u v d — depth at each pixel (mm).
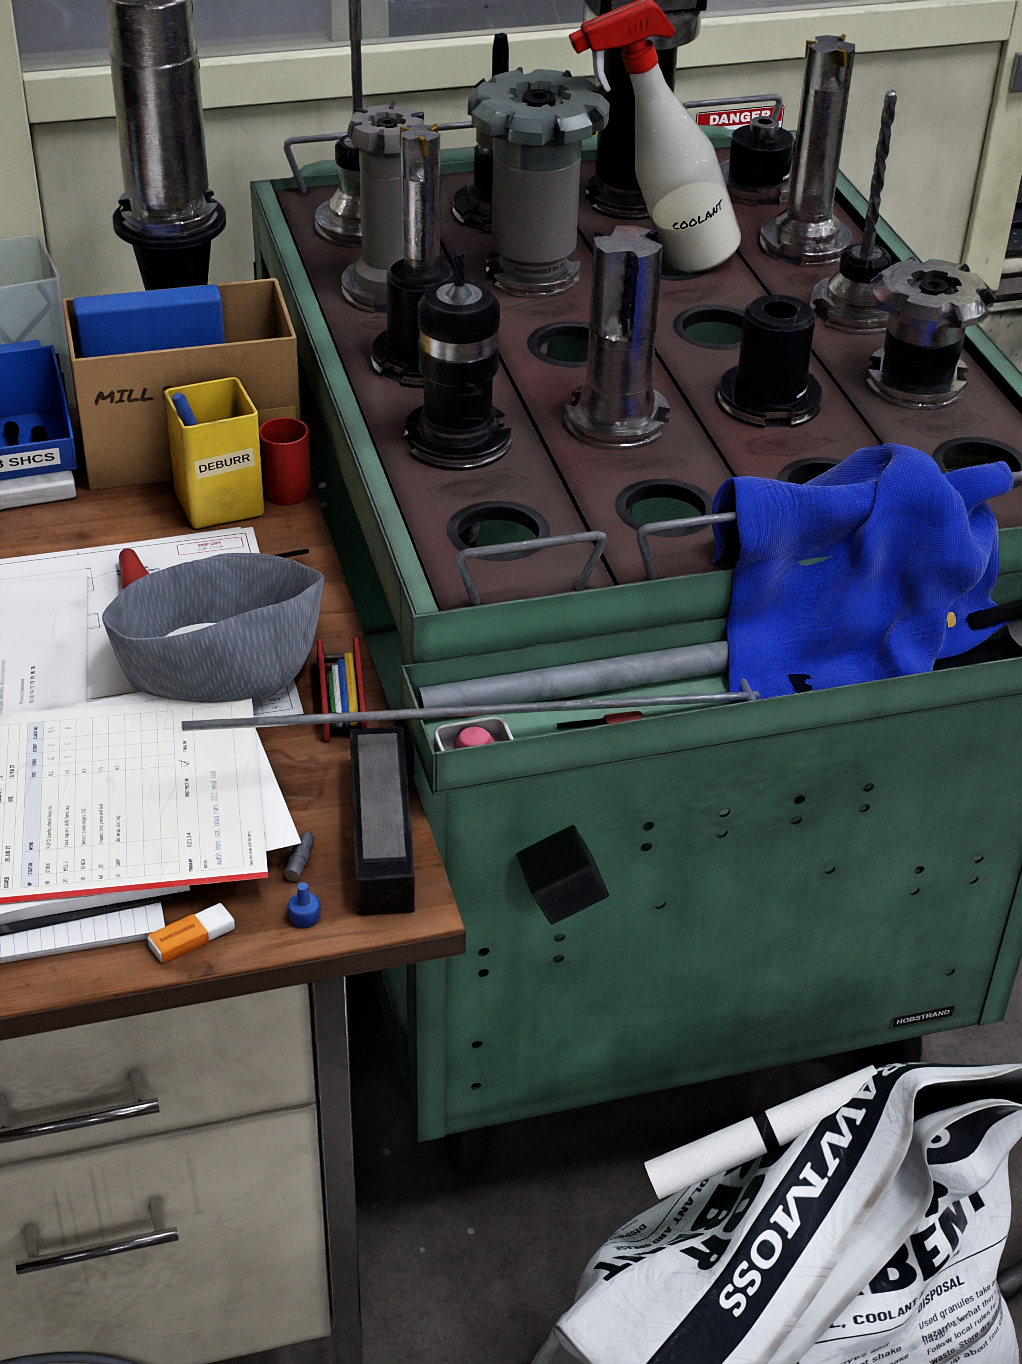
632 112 2062
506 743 1521
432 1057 1921
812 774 1813
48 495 1865
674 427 1812
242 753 1567
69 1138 1539
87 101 2241
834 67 1955
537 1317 2048
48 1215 1593
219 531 1841
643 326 1725
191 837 1492
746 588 1626
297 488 1871
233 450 1805
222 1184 1629
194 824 1503
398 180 1891
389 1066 2297
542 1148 2213
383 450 1768
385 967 1467
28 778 1538
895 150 2587
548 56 2358
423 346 1702
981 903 2008
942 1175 1703
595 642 1627
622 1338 1635
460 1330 2034
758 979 1987
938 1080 1657
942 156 2612
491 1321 2043
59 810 1511
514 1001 1905
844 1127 1695
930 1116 1682
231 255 2424
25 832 1491
